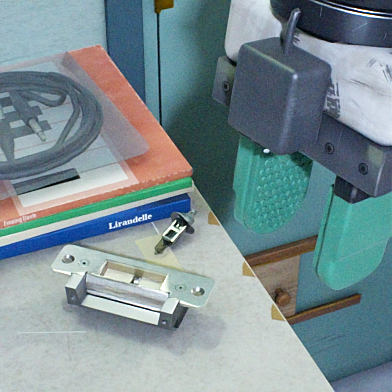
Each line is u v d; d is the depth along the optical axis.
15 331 0.744
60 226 0.810
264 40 0.384
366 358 1.927
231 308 0.763
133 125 0.884
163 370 0.715
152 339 0.738
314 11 0.364
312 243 1.630
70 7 1.211
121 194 0.819
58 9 1.206
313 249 1.639
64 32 1.229
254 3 0.398
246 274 0.792
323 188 1.582
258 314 0.759
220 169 1.468
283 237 1.612
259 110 0.379
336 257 0.409
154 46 1.290
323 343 1.829
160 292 0.730
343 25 0.361
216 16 1.304
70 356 0.725
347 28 0.361
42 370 0.714
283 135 0.374
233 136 1.440
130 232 0.832
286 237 1.615
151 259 0.805
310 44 0.379
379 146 0.370
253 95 0.380
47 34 1.221
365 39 0.362
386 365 1.962
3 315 0.756
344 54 0.368
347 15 0.358
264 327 0.748
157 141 0.865
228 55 0.418
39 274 0.792
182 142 1.408
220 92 0.427
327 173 1.565
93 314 0.758
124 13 1.236
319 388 0.702
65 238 0.817
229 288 0.780
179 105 1.367
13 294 0.774
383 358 1.951
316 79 0.369
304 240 1.629
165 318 0.717
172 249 0.816
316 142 0.391
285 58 0.371
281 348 0.731
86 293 0.748
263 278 1.638
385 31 0.360
